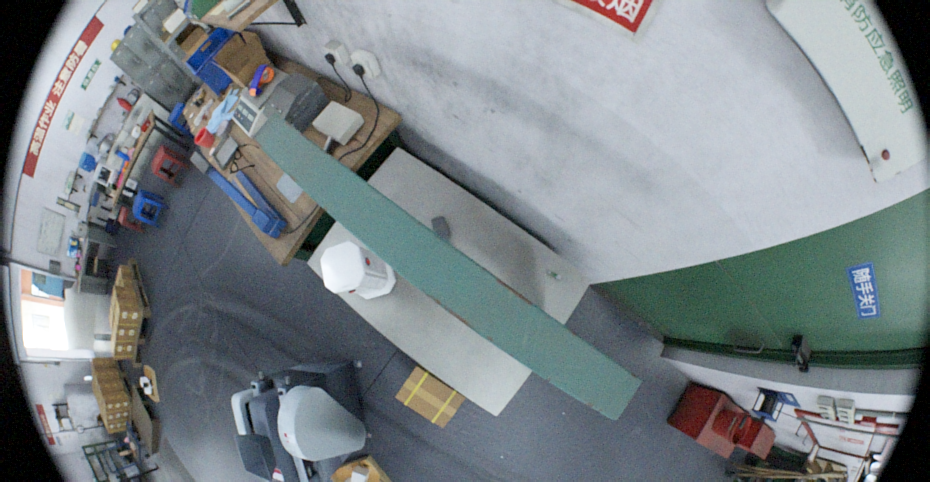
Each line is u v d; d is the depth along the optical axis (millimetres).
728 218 365
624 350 1544
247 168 933
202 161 602
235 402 746
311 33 725
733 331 814
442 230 916
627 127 406
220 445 1325
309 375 1117
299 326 1605
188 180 1917
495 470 1387
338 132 889
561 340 349
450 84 632
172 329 1561
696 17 162
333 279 662
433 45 521
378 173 999
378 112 943
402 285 909
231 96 1025
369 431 1453
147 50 1044
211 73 909
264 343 1573
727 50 163
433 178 990
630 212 607
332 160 413
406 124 1045
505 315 358
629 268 853
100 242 1368
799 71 92
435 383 1221
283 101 816
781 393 517
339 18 571
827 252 233
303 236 882
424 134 1028
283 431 714
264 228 757
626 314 1591
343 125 895
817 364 331
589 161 563
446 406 1194
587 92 402
